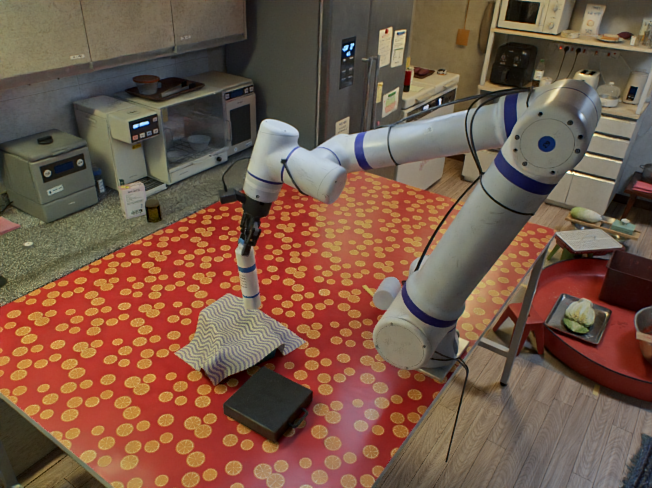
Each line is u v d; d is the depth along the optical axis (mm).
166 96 2580
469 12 4776
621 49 4217
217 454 1329
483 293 1939
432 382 1560
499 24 4274
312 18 2793
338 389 1523
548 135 985
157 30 2467
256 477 1280
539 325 2955
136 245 2128
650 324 3160
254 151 1384
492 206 1113
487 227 1137
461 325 1782
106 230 2334
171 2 2480
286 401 1426
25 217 2404
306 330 1733
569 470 2402
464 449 2473
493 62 4832
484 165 4780
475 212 1146
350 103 3152
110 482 1257
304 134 3137
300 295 1889
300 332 1723
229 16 2790
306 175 1328
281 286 1931
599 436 2567
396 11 3233
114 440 1354
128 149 2592
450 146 1267
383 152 1355
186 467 1296
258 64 3119
